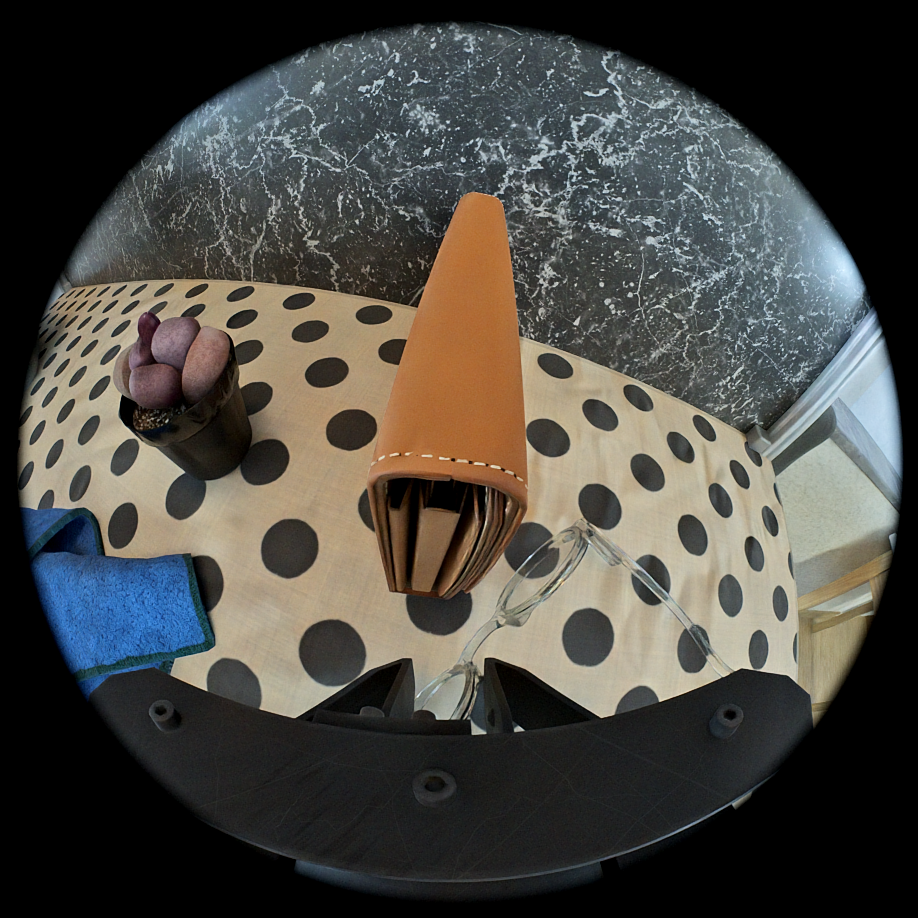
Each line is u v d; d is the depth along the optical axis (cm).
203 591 11.4
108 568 8.5
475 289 7.6
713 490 19.5
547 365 23.1
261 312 22.3
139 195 14.8
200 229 19.8
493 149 13.5
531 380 21.9
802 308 13.1
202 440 11.5
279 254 22.2
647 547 16.3
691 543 16.8
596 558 15.5
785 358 16.9
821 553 46.6
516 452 5.3
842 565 48.0
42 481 10.4
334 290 24.7
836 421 22.3
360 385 19.3
